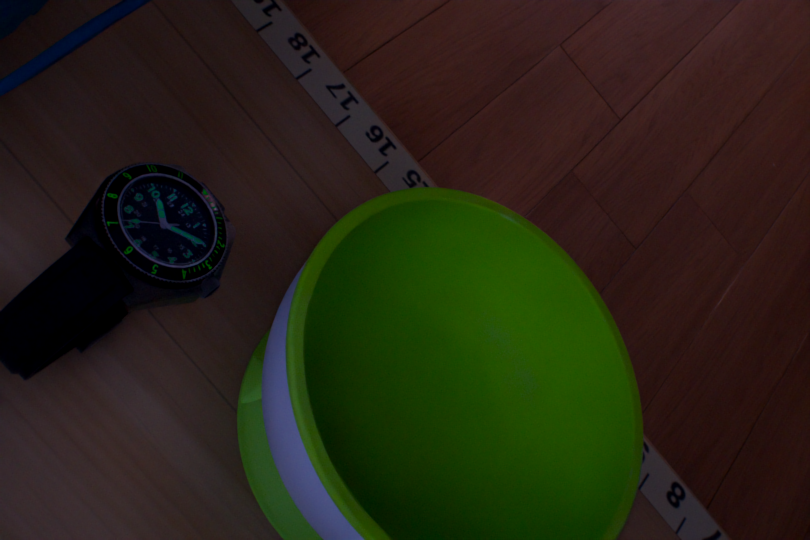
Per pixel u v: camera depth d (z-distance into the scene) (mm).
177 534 351
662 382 1797
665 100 2108
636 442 379
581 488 389
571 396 409
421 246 402
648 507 467
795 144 2299
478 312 420
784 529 1819
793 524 1836
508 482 403
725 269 2005
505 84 1872
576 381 408
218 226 327
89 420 350
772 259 2096
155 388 366
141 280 307
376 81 1709
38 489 333
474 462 402
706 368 1871
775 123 2288
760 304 2022
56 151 380
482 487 400
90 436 348
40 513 331
